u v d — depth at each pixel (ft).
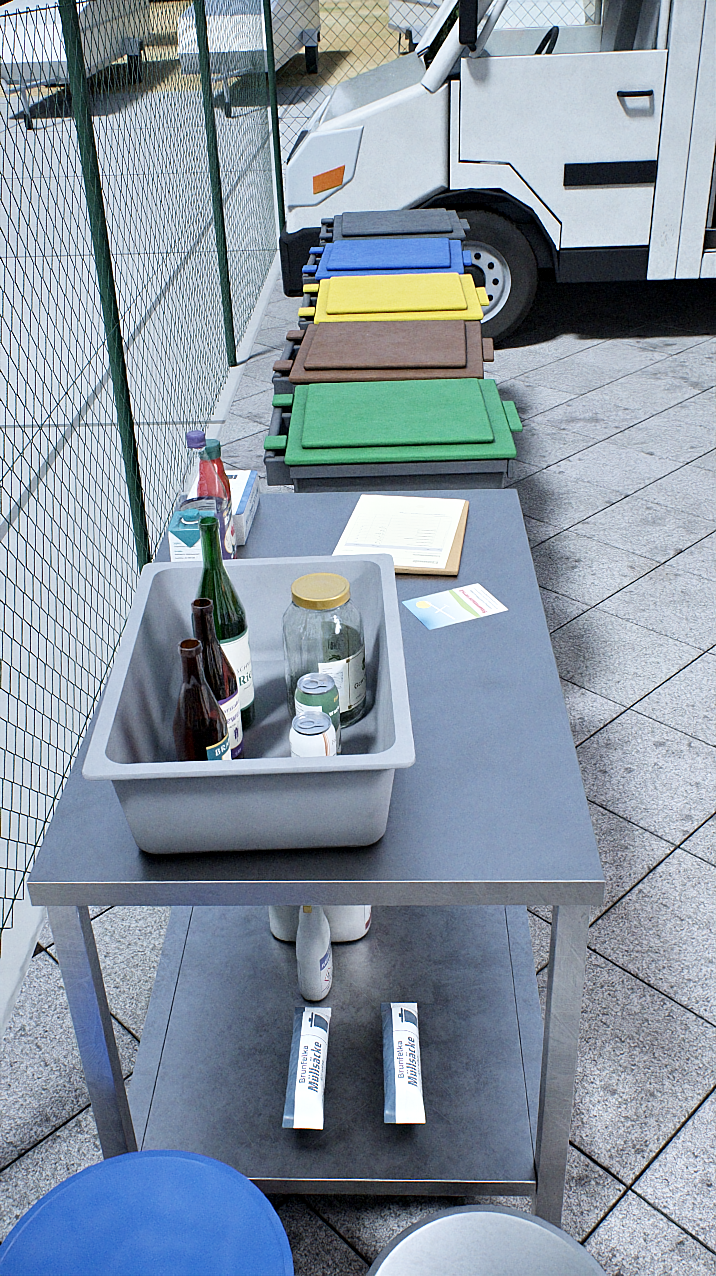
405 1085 5.782
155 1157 5.229
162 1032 6.380
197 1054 6.243
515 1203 6.316
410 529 7.152
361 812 4.540
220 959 6.826
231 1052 6.246
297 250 18.733
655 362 18.715
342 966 6.742
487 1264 4.919
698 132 17.621
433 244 13.424
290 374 9.688
